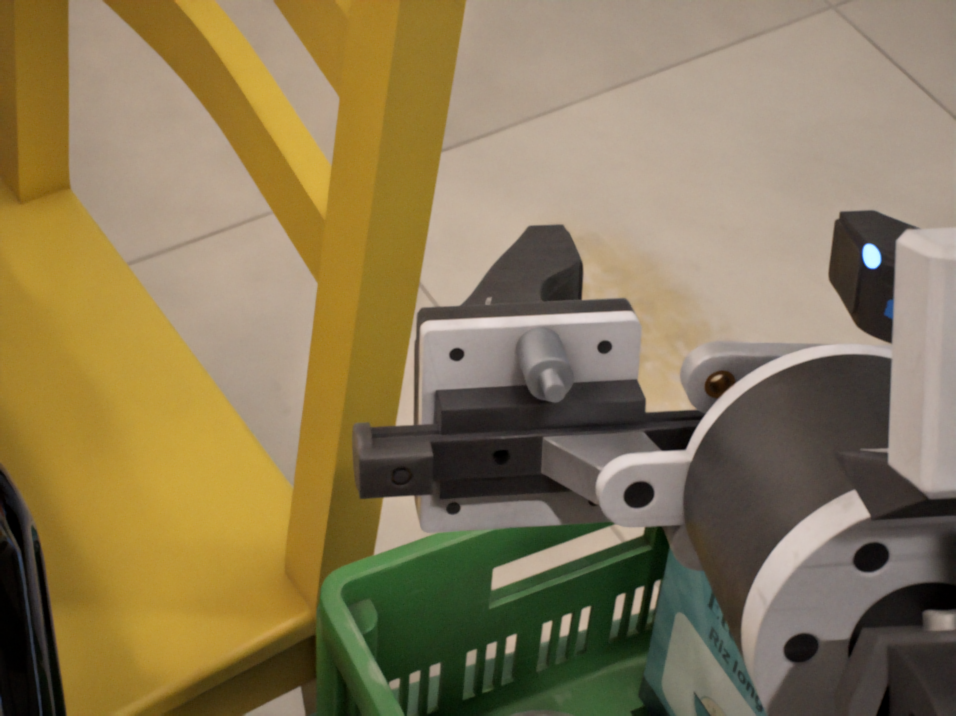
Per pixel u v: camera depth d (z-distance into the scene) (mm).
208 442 1187
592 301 403
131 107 2062
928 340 284
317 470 1044
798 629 341
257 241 1945
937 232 291
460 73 2123
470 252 1950
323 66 927
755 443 363
